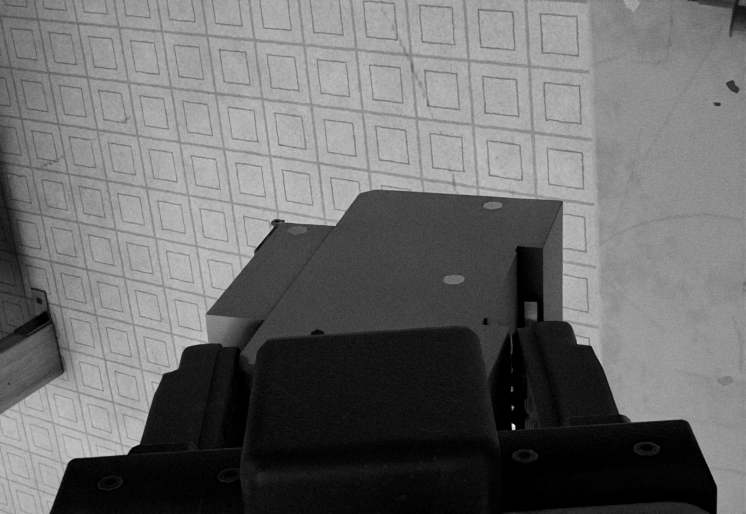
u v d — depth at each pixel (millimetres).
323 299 280
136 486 206
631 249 614
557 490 197
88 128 1895
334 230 310
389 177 1636
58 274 2056
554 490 197
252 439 173
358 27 1577
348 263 294
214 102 1746
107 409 2118
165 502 202
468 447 169
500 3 1462
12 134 1990
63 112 1911
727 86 559
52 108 1921
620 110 591
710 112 568
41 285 2090
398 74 1571
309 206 1725
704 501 197
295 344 196
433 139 1579
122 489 206
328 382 185
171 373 255
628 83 584
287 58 1652
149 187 1873
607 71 587
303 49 1633
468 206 318
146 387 2044
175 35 1739
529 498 197
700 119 572
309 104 1661
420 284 283
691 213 591
